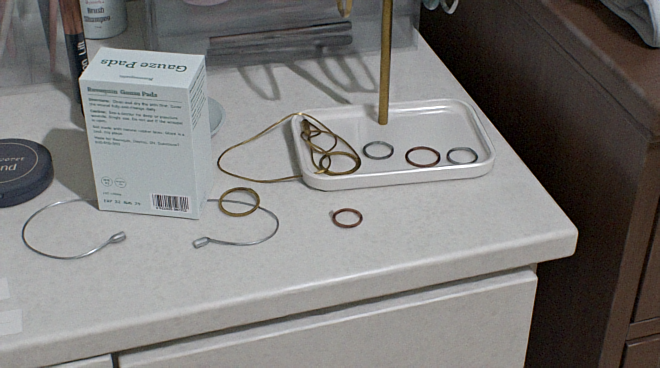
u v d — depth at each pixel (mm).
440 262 718
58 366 669
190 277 697
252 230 739
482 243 730
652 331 830
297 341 719
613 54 726
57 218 748
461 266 727
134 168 727
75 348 661
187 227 741
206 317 680
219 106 848
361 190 779
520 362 808
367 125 840
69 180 785
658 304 810
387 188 781
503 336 784
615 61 718
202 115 725
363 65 931
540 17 801
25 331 655
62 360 663
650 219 753
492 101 945
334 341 730
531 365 964
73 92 872
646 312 811
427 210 760
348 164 796
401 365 767
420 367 774
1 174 762
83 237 731
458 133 832
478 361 791
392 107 855
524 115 886
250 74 916
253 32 945
